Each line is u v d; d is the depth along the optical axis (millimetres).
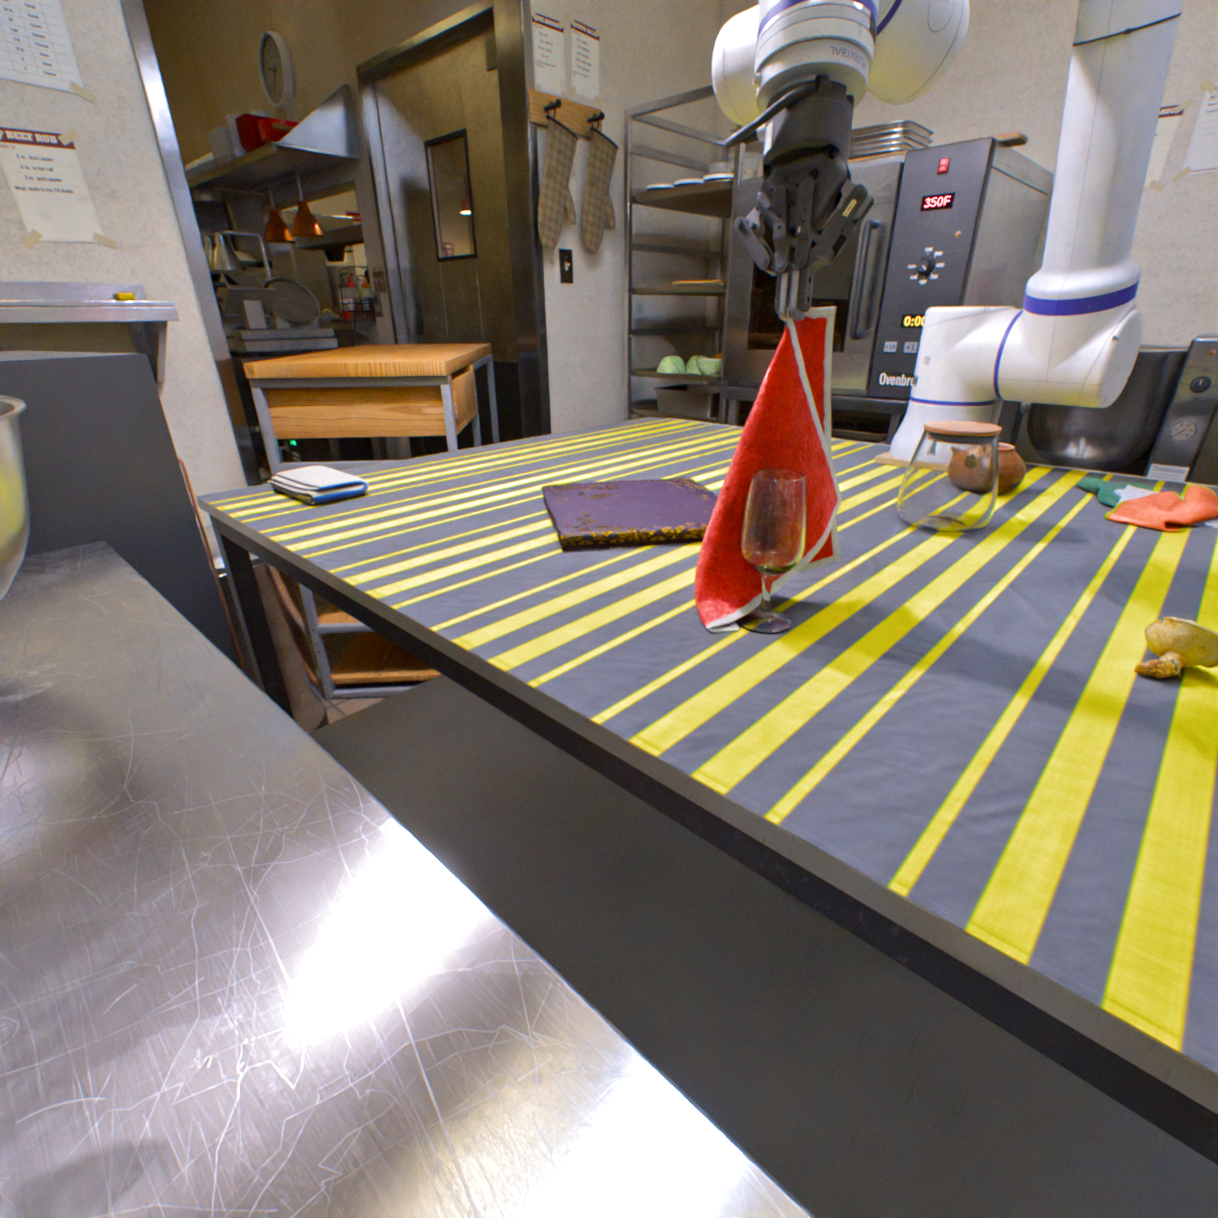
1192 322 1963
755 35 667
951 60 617
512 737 1425
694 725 500
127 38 1385
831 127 527
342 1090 169
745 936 965
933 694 538
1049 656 595
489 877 1071
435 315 3044
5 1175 153
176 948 208
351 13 2695
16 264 1361
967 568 800
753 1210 146
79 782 282
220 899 225
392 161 2898
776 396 605
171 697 345
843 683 555
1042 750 468
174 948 208
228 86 3608
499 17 2059
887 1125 740
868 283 1882
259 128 2804
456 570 809
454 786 1279
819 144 530
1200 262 1911
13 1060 177
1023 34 2017
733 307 2200
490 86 2367
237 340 2958
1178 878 362
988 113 2136
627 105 2404
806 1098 766
